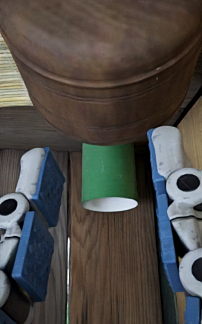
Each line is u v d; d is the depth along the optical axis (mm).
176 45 172
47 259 144
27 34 172
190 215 122
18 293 128
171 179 130
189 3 169
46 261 144
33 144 521
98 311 481
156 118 227
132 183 453
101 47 165
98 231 516
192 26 173
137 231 525
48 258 144
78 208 524
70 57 168
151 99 201
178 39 171
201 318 99
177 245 128
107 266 502
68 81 179
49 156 161
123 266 505
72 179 537
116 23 166
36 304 473
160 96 203
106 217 525
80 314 476
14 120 454
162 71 179
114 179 441
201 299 103
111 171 445
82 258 501
